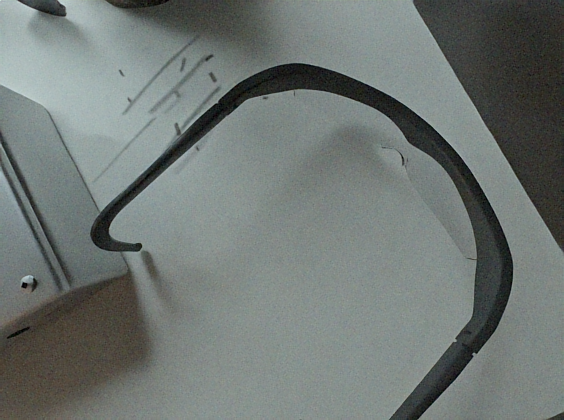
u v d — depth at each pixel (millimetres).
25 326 148
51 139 174
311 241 171
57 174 161
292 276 170
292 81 140
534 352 158
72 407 171
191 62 187
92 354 173
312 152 176
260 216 175
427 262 166
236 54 186
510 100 173
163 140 183
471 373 159
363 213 171
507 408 156
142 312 174
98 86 190
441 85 175
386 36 180
